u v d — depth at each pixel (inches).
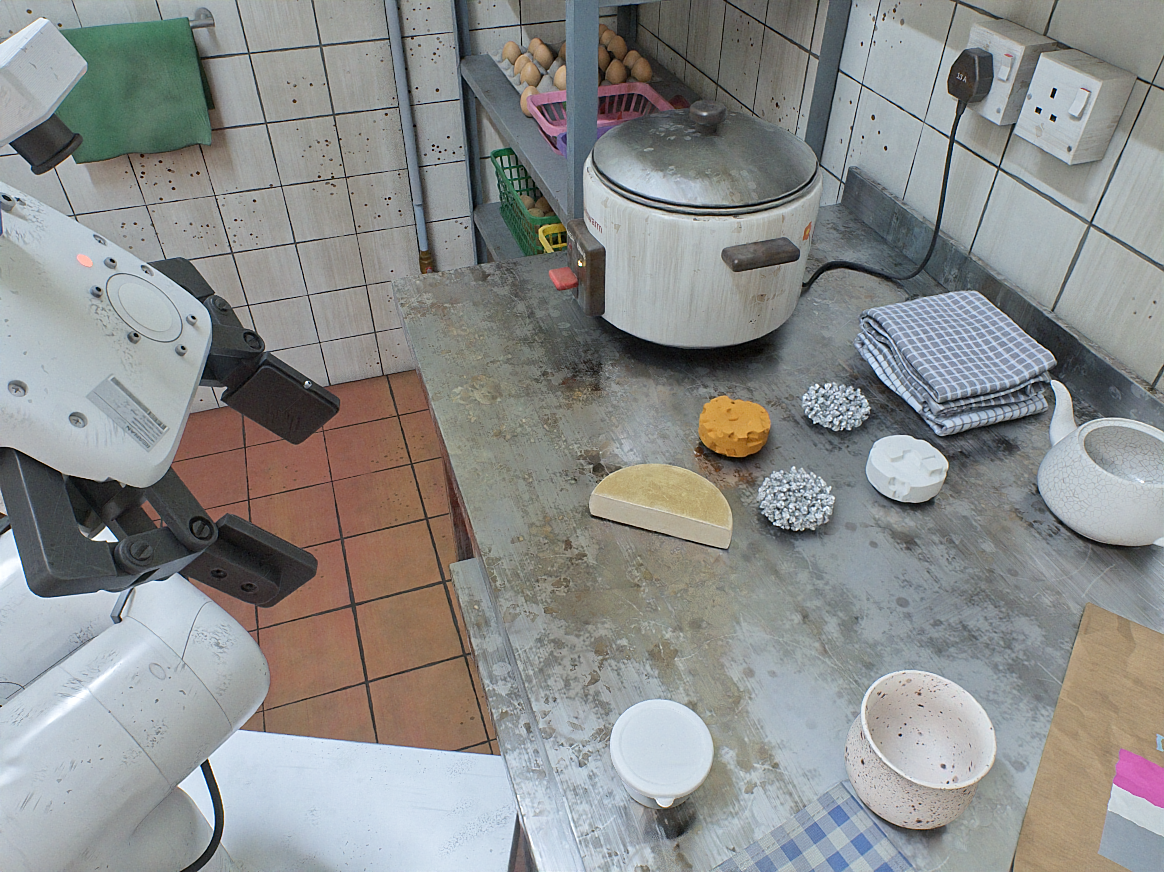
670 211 36.33
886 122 48.12
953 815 23.18
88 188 74.43
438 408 38.27
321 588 74.27
